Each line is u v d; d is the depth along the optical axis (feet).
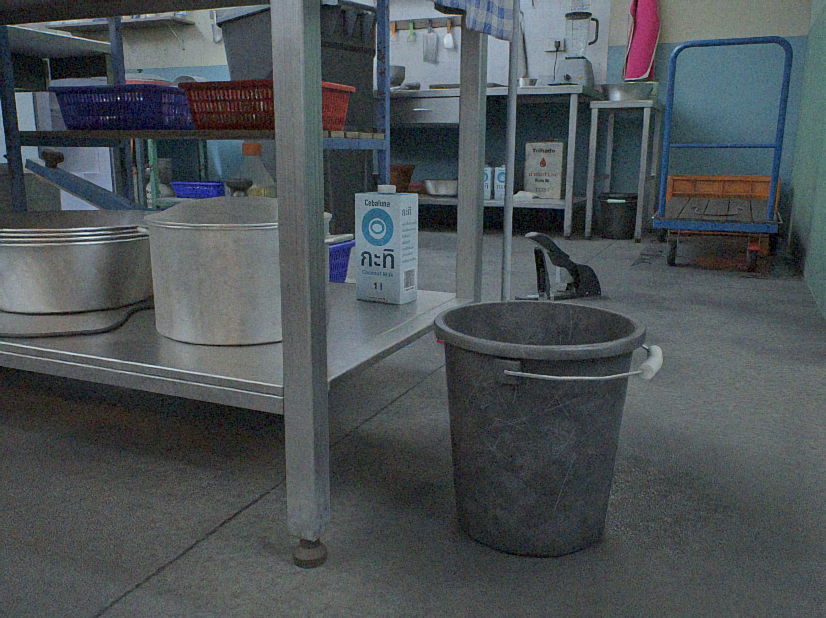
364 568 2.774
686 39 13.747
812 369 5.374
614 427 2.827
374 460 3.737
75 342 3.224
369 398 4.671
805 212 9.897
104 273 3.732
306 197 2.468
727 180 12.551
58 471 3.595
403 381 5.020
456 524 3.104
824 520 3.171
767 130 13.493
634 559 2.851
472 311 3.260
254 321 3.166
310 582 2.683
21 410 4.426
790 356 5.712
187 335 3.192
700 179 12.682
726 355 5.725
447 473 3.593
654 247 11.569
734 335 6.353
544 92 12.696
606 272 9.631
